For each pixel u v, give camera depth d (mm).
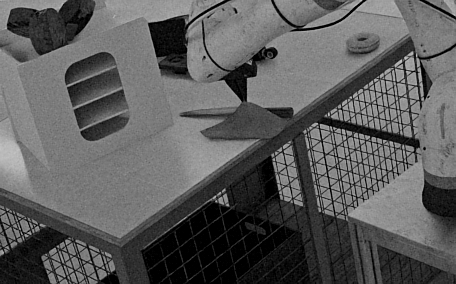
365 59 2802
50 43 2442
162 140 2621
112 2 6655
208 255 3378
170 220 2348
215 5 2104
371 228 2192
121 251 2250
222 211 3306
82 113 2638
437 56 2189
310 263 3462
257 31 2129
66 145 2548
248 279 2935
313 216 2734
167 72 2997
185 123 2680
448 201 2140
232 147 2512
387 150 4283
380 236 2185
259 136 2524
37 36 2428
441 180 2125
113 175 2509
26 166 2648
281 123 2566
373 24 3003
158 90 2628
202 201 2413
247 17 2135
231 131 2583
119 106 2629
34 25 2431
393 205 2232
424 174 2174
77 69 2575
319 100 2646
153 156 2554
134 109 2611
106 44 2510
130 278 2286
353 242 2266
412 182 2298
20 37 2694
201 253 3351
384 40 2888
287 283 3082
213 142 2555
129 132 2627
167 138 2625
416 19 2175
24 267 3078
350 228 2250
